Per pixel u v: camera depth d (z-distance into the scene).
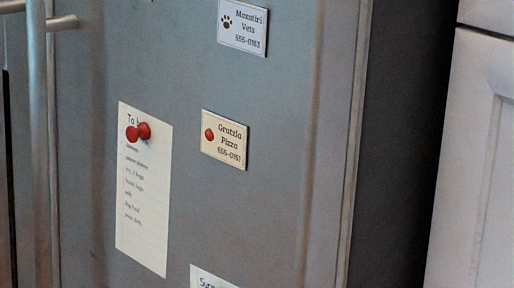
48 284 1.346
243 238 1.122
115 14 1.198
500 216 1.108
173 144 1.174
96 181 1.307
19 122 1.413
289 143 1.036
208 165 1.137
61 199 1.379
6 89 1.412
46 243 1.323
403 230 1.183
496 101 1.075
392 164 1.126
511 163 1.082
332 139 1.036
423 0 1.075
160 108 1.176
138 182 1.240
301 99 1.009
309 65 0.992
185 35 1.115
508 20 1.038
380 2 1.025
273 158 1.058
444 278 1.176
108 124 1.259
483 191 1.113
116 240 1.303
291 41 1.001
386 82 1.072
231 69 1.074
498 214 1.109
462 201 1.132
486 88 1.076
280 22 1.006
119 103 1.231
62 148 1.348
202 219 1.167
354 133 1.073
